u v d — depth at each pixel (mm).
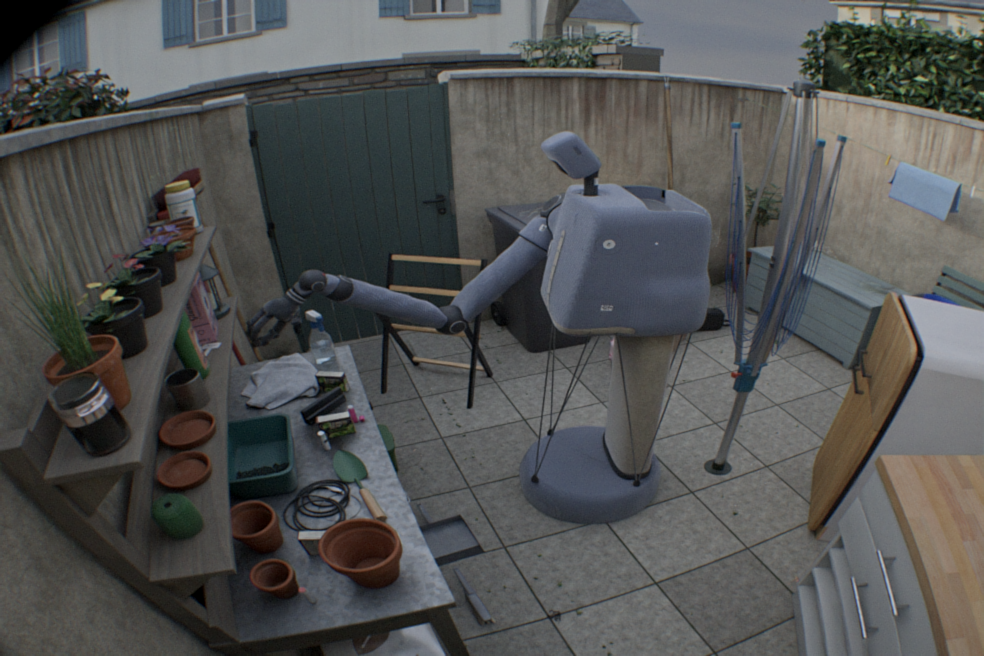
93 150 904
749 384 2065
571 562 1977
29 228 630
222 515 793
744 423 2725
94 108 1677
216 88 3333
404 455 2523
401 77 3914
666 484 2352
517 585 1878
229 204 2584
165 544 721
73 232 815
